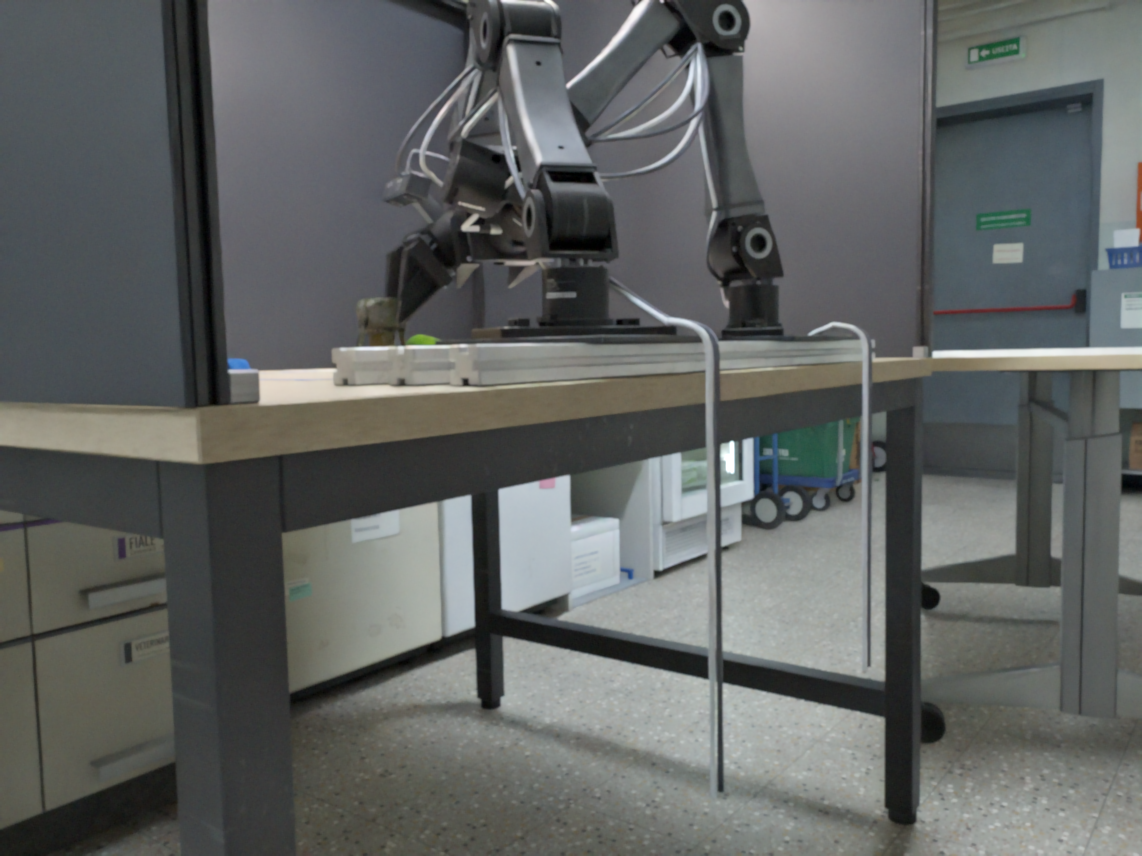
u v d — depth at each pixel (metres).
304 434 0.534
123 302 0.501
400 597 2.310
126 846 1.569
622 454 0.820
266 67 1.654
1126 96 4.990
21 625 1.437
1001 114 5.517
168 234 0.471
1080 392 1.747
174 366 0.477
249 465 0.517
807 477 4.555
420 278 1.213
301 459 0.545
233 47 1.601
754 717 2.048
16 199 0.561
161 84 0.464
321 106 1.752
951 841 1.526
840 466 4.493
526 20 0.997
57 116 0.525
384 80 1.874
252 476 0.519
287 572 2.045
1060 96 5.174
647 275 1.851
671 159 1.061
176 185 0.467
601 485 3.374
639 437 0.842
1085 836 1.536
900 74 1.539
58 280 0.540
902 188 1.551
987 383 5.754
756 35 1.679
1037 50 5.224
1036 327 5.566
